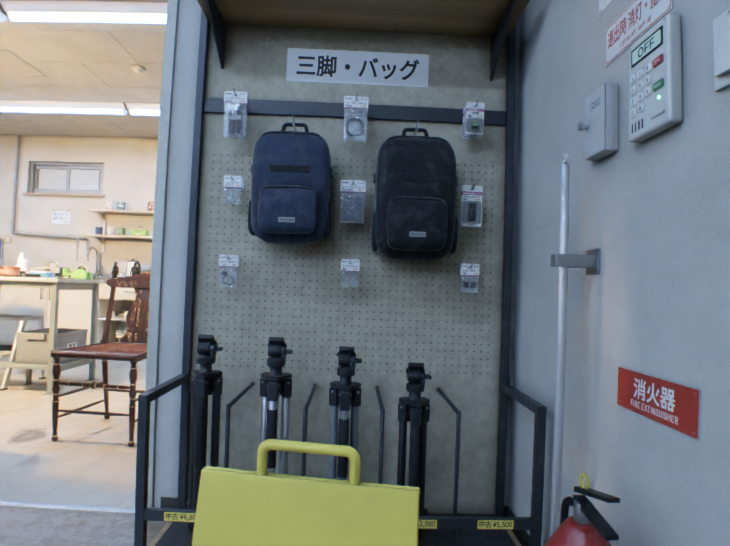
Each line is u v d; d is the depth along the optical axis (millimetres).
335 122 1630
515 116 1666
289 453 1592
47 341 3227
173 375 1604
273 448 585
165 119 1620
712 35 735
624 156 990
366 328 1612
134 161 5320
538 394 1409
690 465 756
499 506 1581
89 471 1911
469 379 1617
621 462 956
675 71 804
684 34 803
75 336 3464
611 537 751
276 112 1616
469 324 1622
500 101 1650
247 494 581
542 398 1377
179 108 1632
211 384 1402
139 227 5299
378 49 1643
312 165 1458
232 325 1599
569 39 1270
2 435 2276
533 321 1473
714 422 709
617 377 988
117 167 5312
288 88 1629
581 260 1091
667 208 844
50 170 5377
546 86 1425
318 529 559
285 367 1600
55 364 2247
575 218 1211
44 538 1387
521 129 1640
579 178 1195
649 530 851
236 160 1617
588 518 808
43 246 5260
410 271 1622
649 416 869
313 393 1473
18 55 3358
